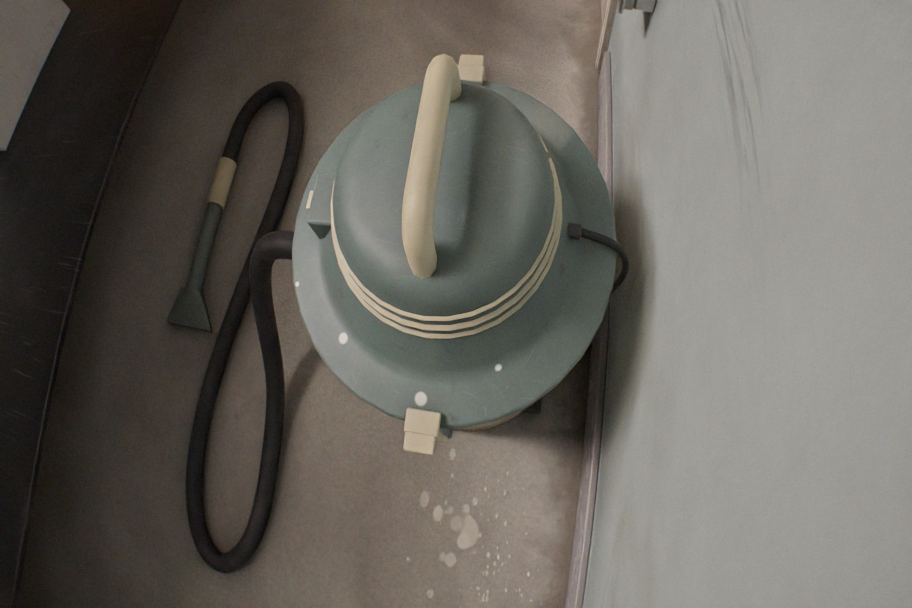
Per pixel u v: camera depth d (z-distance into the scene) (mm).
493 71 962
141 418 837
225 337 831
